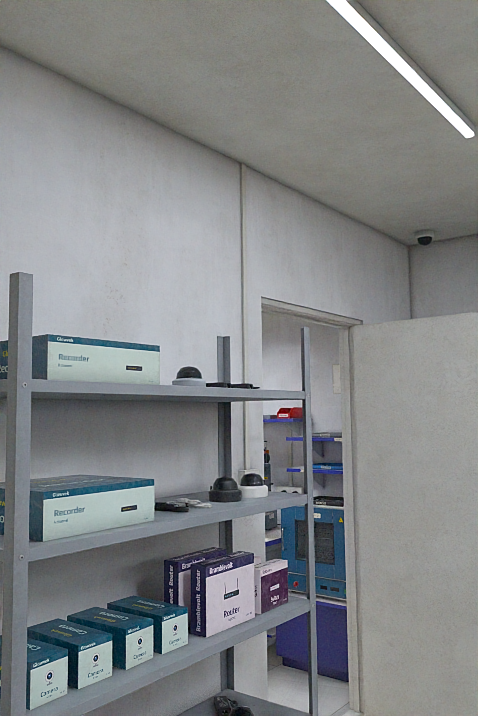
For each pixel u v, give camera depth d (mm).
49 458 1924
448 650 3113
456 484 3141
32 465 1876
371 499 3417
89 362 1619
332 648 3828
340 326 3544
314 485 4480
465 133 2415
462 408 3147
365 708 3361
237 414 2652
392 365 3393
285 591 2248
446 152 2701
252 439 2721
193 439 2431
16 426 1390
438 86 2158
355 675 3442
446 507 3164
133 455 2188
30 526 1501
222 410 2571
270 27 1819
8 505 1387
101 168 2163
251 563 2095
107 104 2204
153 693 2185
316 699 2239
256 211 2859
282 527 4093
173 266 2409
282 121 2398
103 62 1986
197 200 2545
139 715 2130
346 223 3526
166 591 2006
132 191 2269
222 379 2585
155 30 1826
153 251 2331
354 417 3562
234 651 2534
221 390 1950
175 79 2091
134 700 2118
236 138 2539
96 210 2133
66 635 1631
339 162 2793
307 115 2353
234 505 2043
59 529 1510
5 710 1345
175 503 2031
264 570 2153
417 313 4118
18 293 1418
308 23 1803
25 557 1385
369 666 3362
